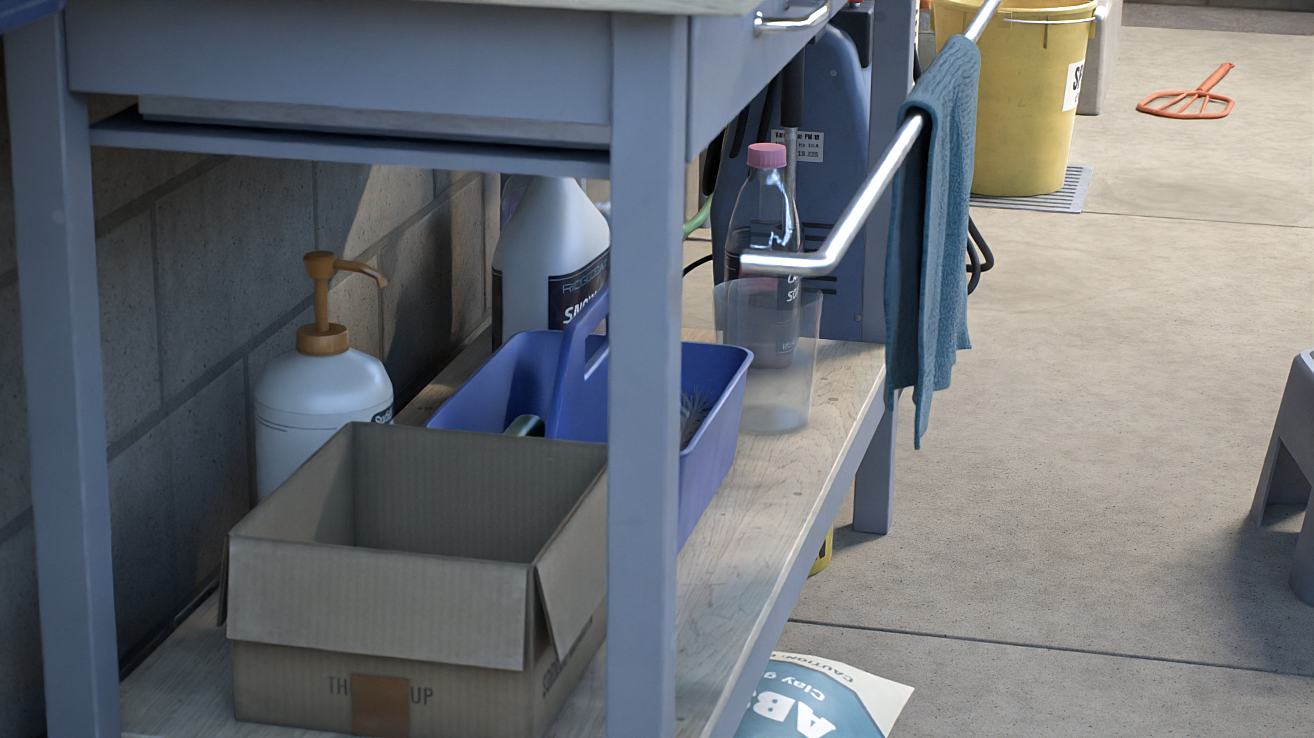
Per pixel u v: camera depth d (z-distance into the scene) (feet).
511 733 6.617
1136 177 16.355
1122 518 10.578
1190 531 10.449
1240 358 12.706
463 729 6.646
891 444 10.242
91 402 6.363
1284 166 16.709
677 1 5.490
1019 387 12.215
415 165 6.062
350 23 5.875
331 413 7.664
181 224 7.642
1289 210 15.589
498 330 9.143
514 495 7.455
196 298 7.801
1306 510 9.843
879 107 9.842
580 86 5.795
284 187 8.451
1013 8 15.283
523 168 6.002
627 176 5.798
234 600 6.644
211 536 8.083
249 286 8.219
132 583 7.512
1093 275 14.125
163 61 6.009
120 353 7.295
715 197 11.330
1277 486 10.724
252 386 8.319
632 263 5.857
